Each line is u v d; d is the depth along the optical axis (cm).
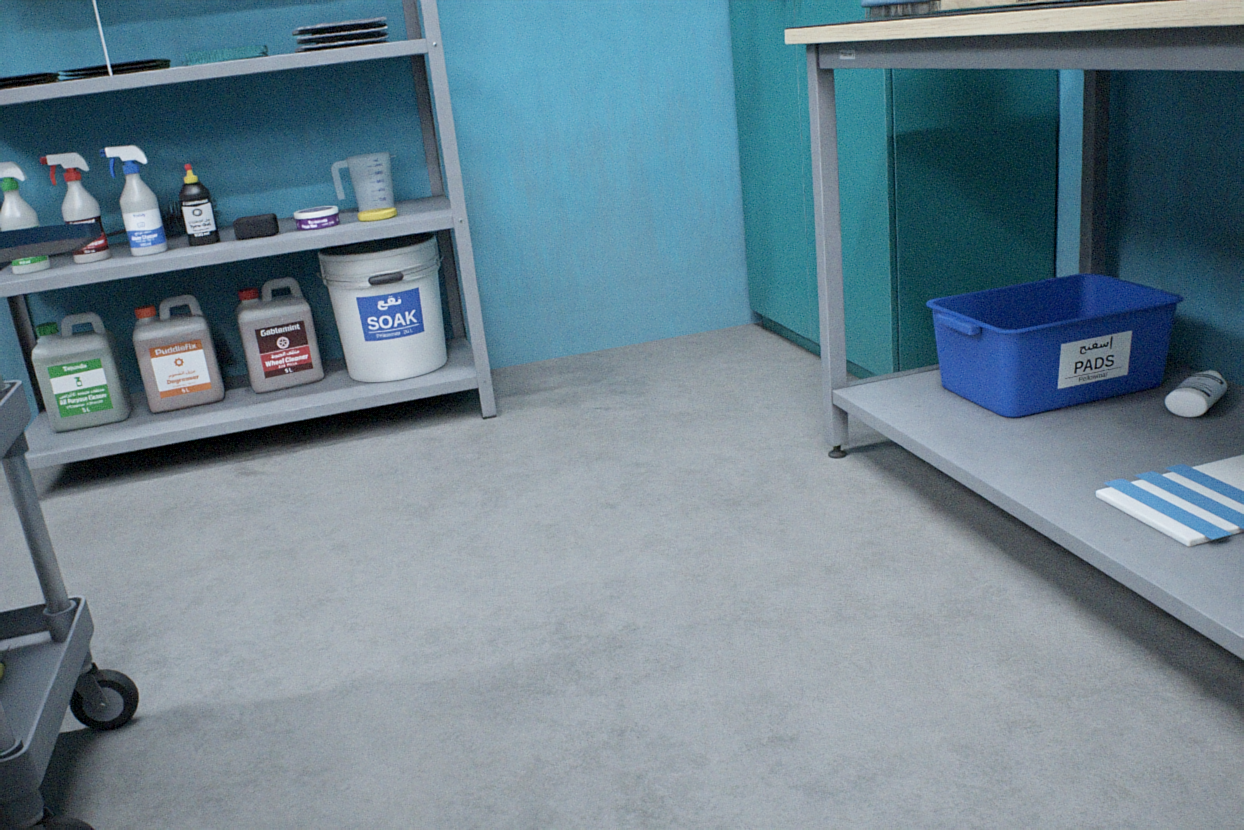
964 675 155.3
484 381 282.6
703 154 329.1
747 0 299.3
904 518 205.4
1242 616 133.0
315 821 139.3
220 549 224.1
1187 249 221.4
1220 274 214.0
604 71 313.6
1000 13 146.5
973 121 246.0
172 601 203.5
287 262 304.6
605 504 226.1
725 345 328.8
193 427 265.9
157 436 264.1
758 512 214.7
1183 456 180.1
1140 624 162.6
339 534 225.3
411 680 169.4
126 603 204.6
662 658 168.2
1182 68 122.1
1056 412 205.1
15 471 148.5
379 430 286.5
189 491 258.0
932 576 183.4
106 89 238.9
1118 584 174.2
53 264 263.8
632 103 318.6
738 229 339.3
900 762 138.8
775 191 305.9
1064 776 132.6
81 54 275.0
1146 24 121.2
